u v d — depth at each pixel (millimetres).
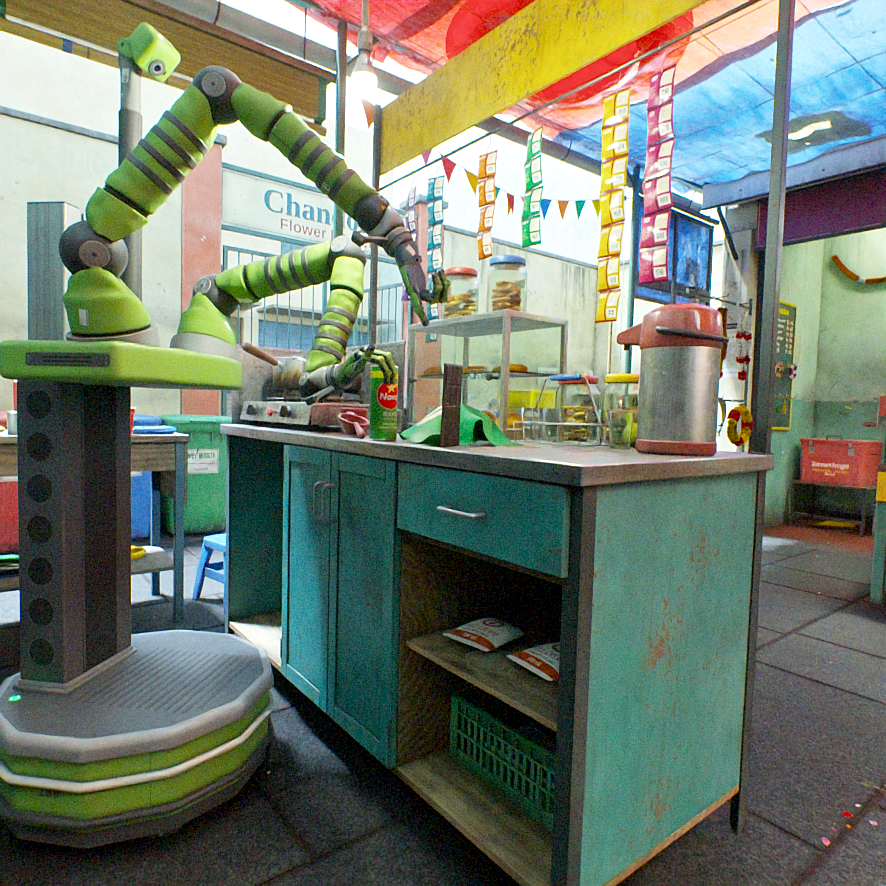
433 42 2864
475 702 1512
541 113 3491
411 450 1270
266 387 2342
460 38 2814
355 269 1512
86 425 1428
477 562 1487
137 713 1305
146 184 1160
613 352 7393
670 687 1141
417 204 5896
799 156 3987
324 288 5337
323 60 2769
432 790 1296
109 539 1522
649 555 1070
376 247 2578
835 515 5505
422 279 1235
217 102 1160
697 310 1171
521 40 1903
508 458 1041
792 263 5173
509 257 1728
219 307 1626
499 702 1497
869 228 4048
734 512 1254
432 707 1426
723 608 1251
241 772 1374
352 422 1675
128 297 1200
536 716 1051
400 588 1353
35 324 1370
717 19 1386
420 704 1403
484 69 2041
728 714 1294
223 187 4761
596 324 7589
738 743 1333
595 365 7609
